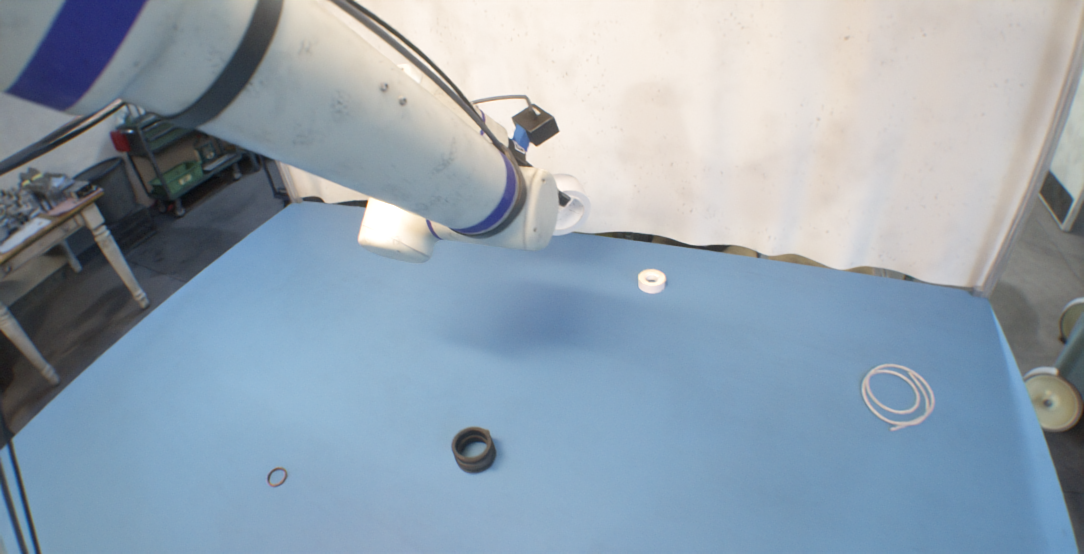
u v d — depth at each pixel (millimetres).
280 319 988
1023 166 658
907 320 782
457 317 938
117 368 897
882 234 870
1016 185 681
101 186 2748
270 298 1055
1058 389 1142
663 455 649
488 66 986
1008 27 552
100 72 138
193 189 3877
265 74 206
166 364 897
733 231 1015
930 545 465
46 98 137
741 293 904
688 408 708
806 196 902
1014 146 649
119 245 2985
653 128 938
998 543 437
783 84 781
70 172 2815
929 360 699
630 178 1036
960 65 623
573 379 783
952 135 693
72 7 113
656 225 1081
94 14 121
